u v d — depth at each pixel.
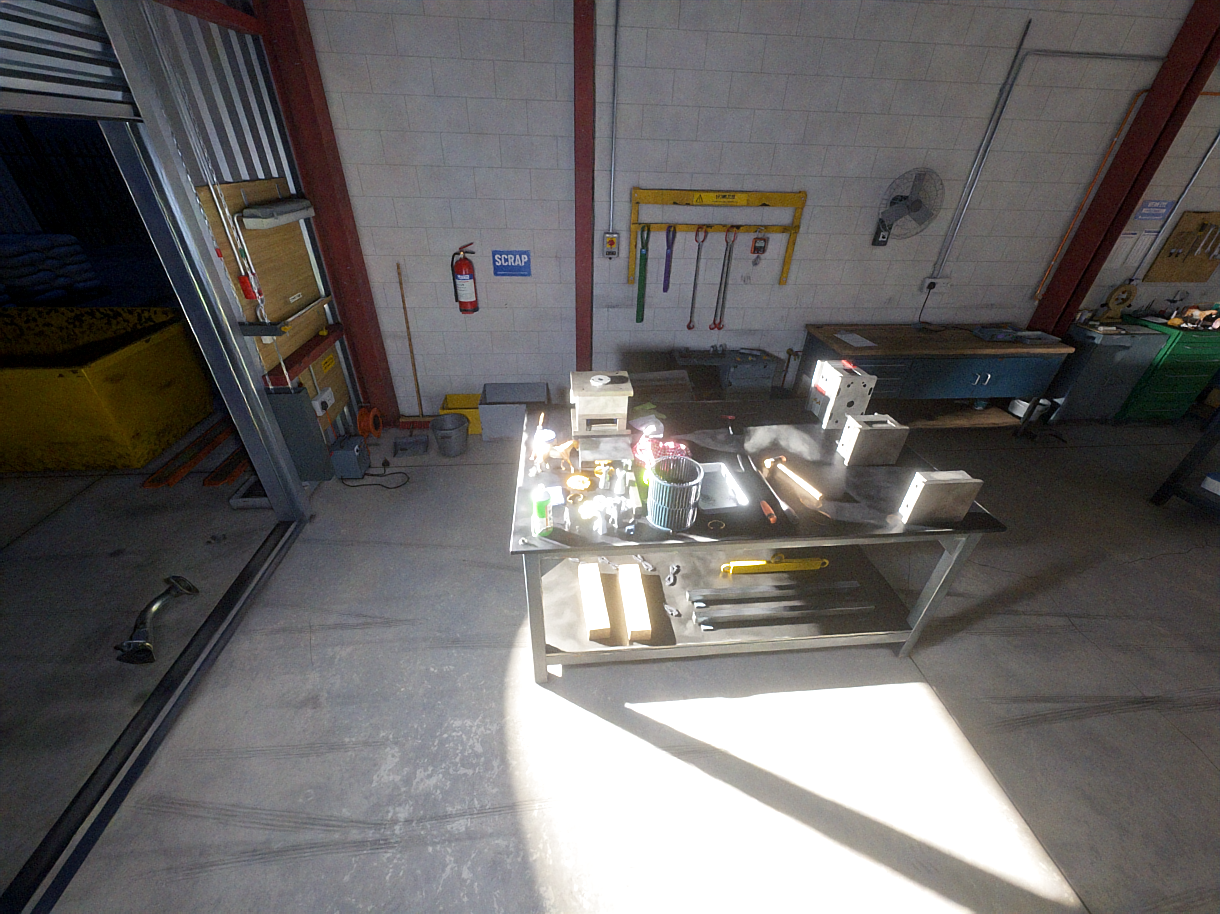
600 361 4.234
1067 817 1.810
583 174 3.294
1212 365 4.236
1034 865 1.683
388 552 2.892
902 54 3.231
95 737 1.960
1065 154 3.665
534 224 3.588
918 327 4.188
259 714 2.056
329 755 1.926
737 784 1.875
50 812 1.740
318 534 3.009
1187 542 3.160
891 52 3.220
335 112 3.120
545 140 3.309
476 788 1.840
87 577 2.668
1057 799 1.860
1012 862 1.689
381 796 1.809
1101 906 1.595
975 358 3.812
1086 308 4.392
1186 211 3.973
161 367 3.594
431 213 3.486
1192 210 3.990
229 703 2.093
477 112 3.189
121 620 2.437
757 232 3.665
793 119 3.377
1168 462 4.013
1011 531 3.208
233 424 3.976
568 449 2.048
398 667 2.258
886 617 2.311
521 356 4.141
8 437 3.259
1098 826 1.788
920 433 4.327
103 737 1.961
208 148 2.426
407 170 3.330
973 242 3.966
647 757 1.951
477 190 3.434
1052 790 1.887
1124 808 1.840
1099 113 3.534
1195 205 3.970
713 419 2.563
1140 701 2.211
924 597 2.176
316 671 2.230
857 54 3.208
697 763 1.936
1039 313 4.316
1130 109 3.507
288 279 3.083
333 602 2.567
